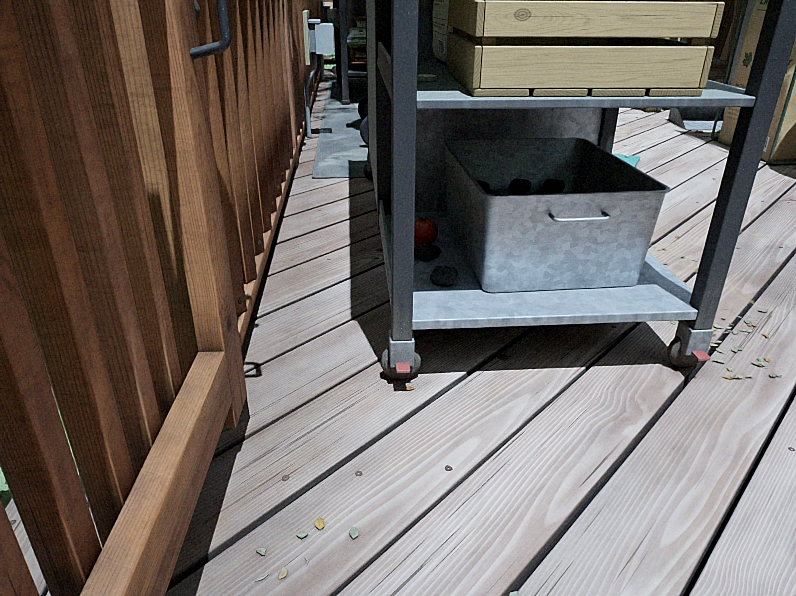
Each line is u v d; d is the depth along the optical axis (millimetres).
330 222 1880
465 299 1123
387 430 1014
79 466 569
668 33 870
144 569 544
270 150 1637
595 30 862
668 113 3562
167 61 670
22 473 458
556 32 860
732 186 980
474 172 1445
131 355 618
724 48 3917
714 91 963
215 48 701
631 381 1133
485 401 1075
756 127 935
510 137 1484
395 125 888
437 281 1164
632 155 2684
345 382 1125
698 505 863
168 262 888
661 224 1890
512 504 862
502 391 1102
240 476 909
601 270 1145
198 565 779
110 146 606
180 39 668
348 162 2506
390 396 1088
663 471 922
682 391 1107
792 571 766
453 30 1157
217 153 1029
